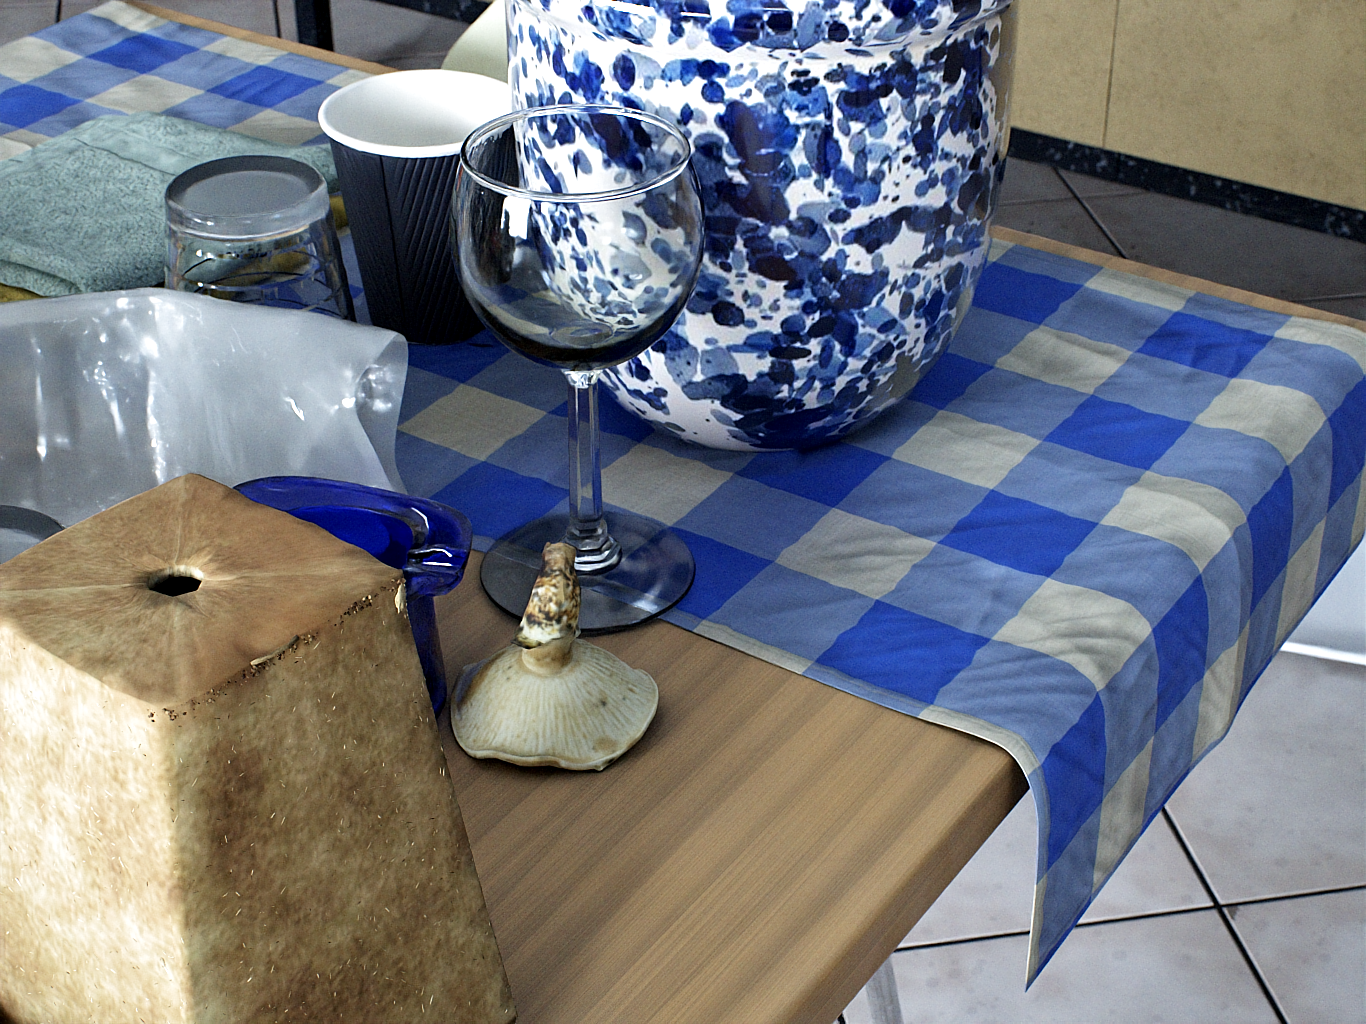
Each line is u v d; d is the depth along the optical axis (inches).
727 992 24.75
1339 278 103.38
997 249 39.64
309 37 118.74
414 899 21.81
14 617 19.96
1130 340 36.89
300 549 20.96
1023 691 29.03
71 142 40.75
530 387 35.67
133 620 19.95
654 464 33.76
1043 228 107.76
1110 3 91.33
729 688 29.27
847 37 28.68
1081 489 33.12
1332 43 87.07
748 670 29.59
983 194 31.94
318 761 20.33
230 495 21.75
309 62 46.88
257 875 20.08
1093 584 30.98
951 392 35.50
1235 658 33.41
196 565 20.70
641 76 29.63
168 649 19.58
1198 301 38.00
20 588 20.34
